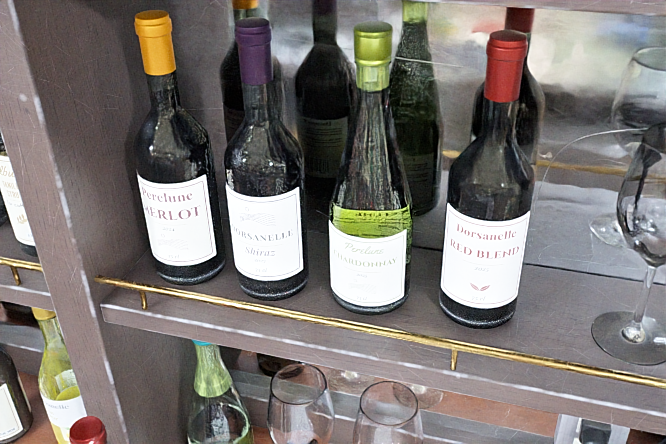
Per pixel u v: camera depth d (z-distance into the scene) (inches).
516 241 24.57
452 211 24.68
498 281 25.26
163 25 24.24
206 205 27.61
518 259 25.19
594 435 29.23
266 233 26.33
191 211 27.26
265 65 23.90
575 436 30.87
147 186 26.80
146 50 24.64
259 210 25.79
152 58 24.75
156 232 27.92
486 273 25.04
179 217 27.23
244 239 26.79
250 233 26.46
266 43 23.51
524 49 21.67
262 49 23.55
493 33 22.07
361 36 22.39
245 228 26.45
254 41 23.25
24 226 30.13
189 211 27.22
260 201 25.57
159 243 28.17
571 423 30.54
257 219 26.01
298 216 26.67
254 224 26.17
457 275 25.65
